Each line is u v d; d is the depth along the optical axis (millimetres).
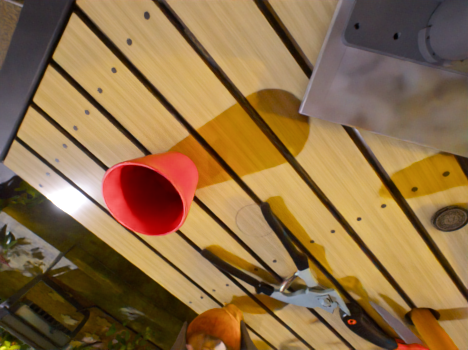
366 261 333
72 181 358
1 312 566
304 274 339
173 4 220
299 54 228
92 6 232
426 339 336
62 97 286
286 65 229
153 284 776
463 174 253
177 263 404
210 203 328
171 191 319
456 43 157
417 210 282
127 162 205
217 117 266
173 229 238
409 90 210
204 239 365
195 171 287
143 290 735
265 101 249
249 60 232
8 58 272
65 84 277
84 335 836
